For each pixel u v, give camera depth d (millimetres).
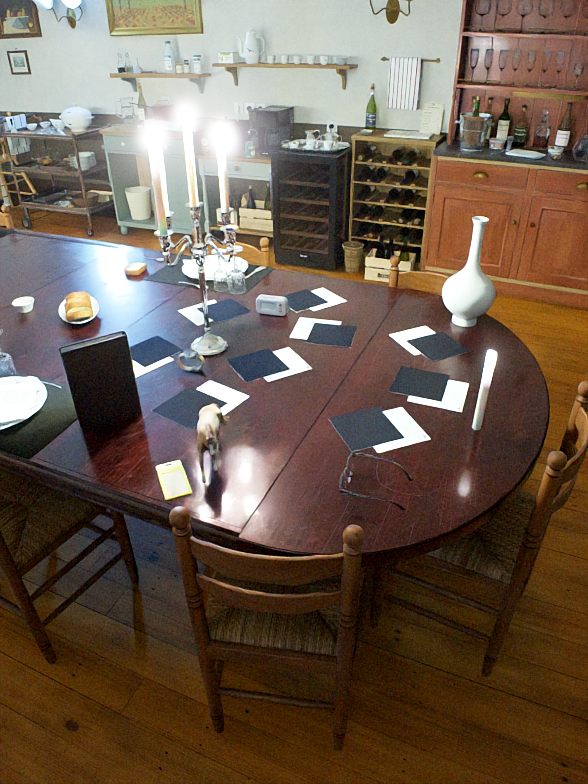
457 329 1919
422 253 4200
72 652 1760
